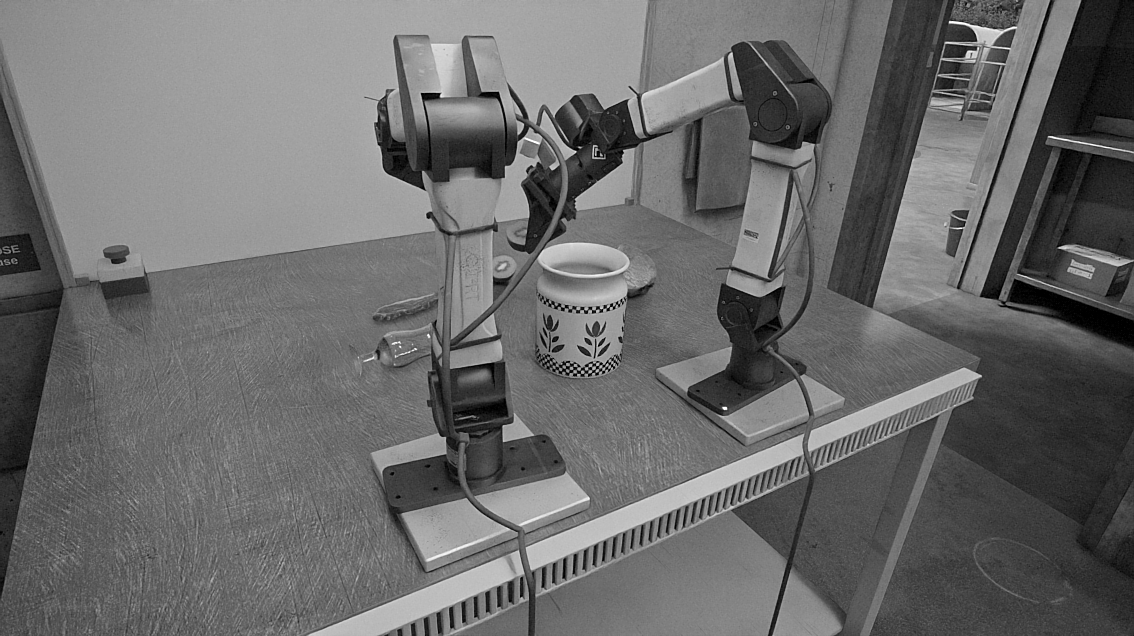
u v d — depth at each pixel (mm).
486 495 718
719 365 991
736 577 1508
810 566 1846
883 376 1011
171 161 1208
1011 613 1721
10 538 1535
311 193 1360
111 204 1187
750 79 761
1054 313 3466
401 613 601
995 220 3474
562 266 1017
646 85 1655
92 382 916
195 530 677
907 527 1242
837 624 1401
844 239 2455
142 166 1188
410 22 1323
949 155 7125
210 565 637
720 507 788
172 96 1168
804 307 793
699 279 1333
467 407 697
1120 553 1851
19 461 1455
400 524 697
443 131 557
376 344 1044
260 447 802
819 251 2564
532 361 1014
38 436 804
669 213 2189
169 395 895
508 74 1474
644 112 897
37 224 1320
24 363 1384
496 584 635
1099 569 1867
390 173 861
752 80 760
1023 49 3196
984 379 2817
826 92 787
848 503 2085
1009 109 3306
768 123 762
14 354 1368
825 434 875
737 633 1374
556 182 1010
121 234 1214
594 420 880
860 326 1166
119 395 890
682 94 854
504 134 577
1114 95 3237
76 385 907
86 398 880
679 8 1888
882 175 2378
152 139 1179
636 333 1110
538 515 693
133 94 1137
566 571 685
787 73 757
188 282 1230
